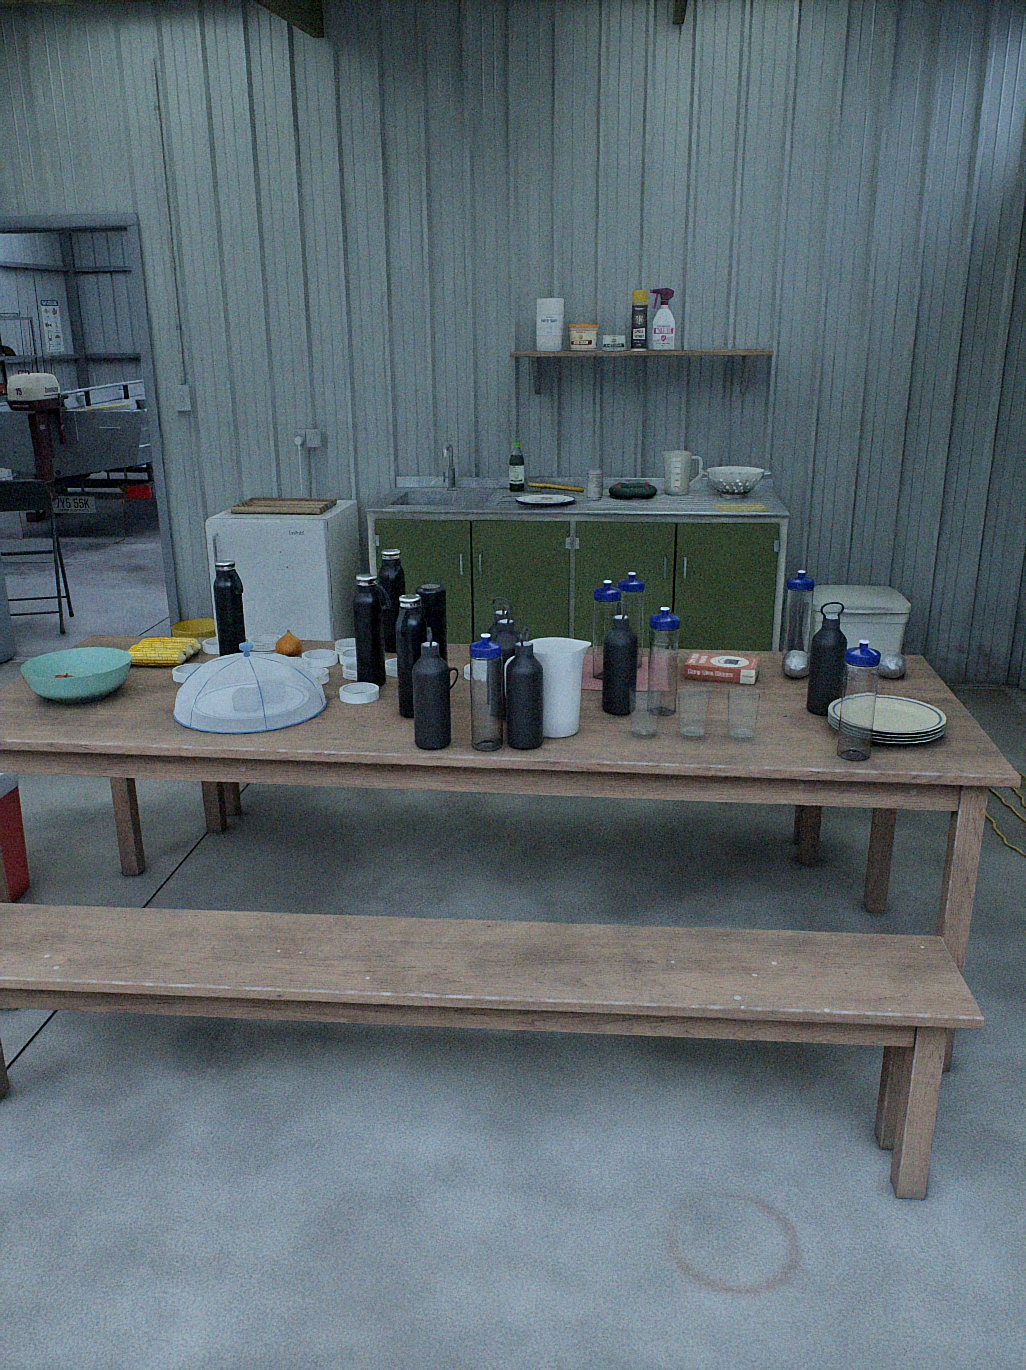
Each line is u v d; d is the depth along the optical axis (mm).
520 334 4944
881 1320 1906
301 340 5066
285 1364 1836
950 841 2383
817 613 4654
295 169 4814
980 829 2335
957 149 4515
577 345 4739
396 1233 2097
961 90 4448
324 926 2292
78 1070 2563
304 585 4734
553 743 2441
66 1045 2652
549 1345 1865
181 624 5221
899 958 2158
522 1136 2343
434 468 5152
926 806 2341
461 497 4991
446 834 3718
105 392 10777
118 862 3548
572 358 4950
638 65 4556
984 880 3381
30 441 8523
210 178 4868
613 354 4680
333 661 3009
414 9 4589
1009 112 4452
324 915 2335
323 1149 2311
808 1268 2011
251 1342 1876
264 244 4953
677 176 4668
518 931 2267
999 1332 1881
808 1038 2078
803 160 4593
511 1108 2426
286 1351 1859
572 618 4624
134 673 2956
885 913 3201
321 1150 2309
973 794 2312
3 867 2713
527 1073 2538
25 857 3358
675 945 2210
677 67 4541
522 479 4947
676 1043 2637
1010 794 3984
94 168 4937
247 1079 2527
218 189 4903
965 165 4529
